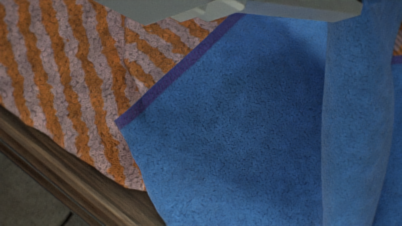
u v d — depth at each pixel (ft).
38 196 4.560
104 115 1.515
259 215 1.474
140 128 1.393
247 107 1.436
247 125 1.441
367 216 1.335
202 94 1.423
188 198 1.440
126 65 1.508
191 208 1.446
